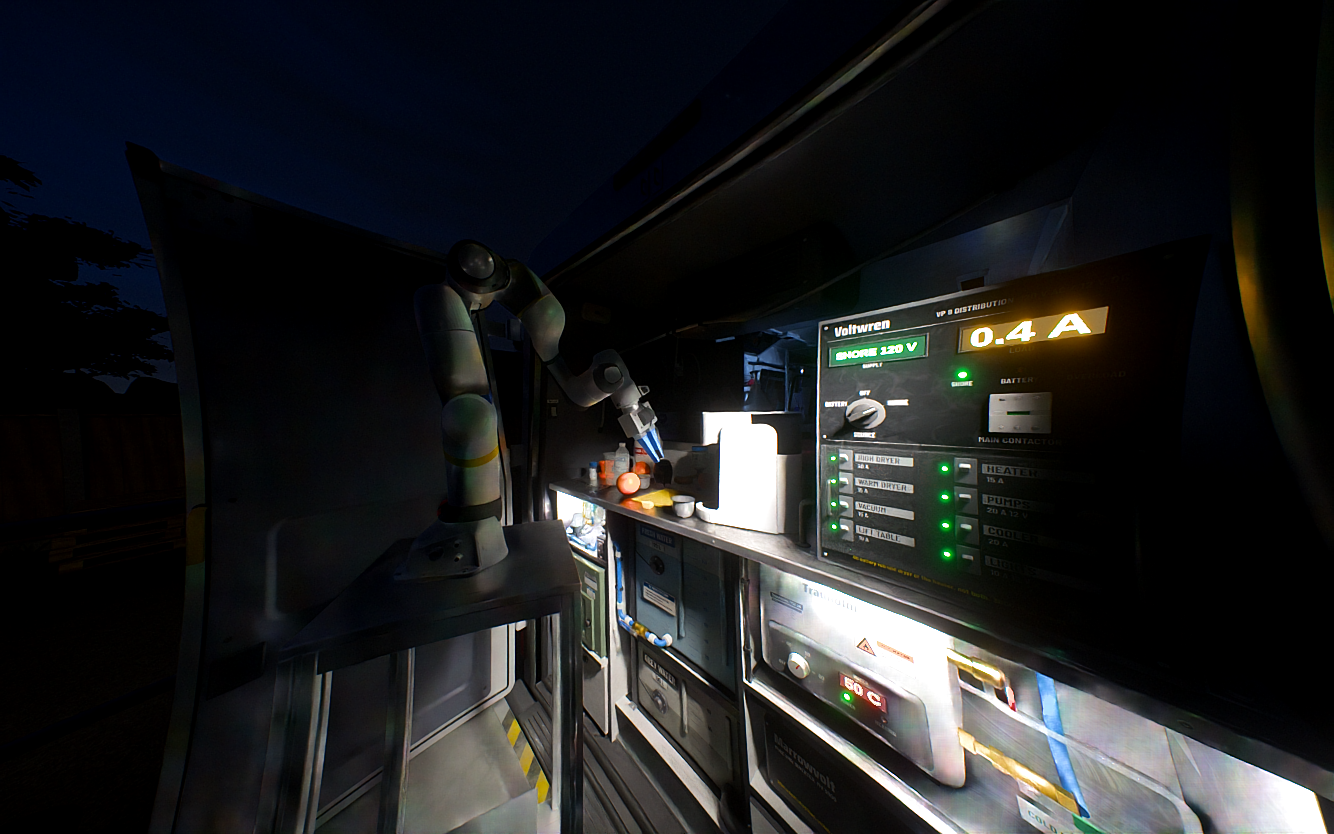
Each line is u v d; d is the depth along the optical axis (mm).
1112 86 741
